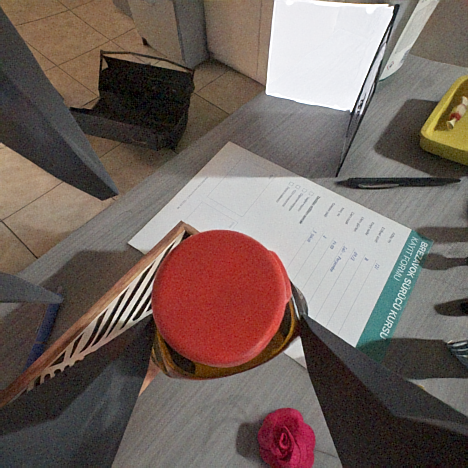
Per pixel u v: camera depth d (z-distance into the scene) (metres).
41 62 2.140
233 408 0.273
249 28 1.760
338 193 0.390
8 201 1.574
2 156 1.724
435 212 0.374
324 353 0.098
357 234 0.359
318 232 0.361
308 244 0.353
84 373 0.080
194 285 0.085
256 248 0.089
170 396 0.278
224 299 0.084
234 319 0.081
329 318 0.311
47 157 0.098
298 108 0.472
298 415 0.264
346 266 0.339
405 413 0.067
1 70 0.078
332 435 0.096
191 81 1.690
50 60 2.157
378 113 0.463
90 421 0.077
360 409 0.079
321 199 0.385
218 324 0.081
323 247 0.351
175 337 0.080
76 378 0.078
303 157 0.422
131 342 0.097
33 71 0.083
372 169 0.409
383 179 0.387
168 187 0.398
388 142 0.433
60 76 2.079
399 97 0.480
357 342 0.299
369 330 0.305
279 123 0.456
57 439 0.067
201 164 0.418
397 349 0.296
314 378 0.107
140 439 0.263
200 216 0.374
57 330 0.309
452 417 0.068
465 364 0.285
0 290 0.074
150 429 0.266
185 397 0.278
